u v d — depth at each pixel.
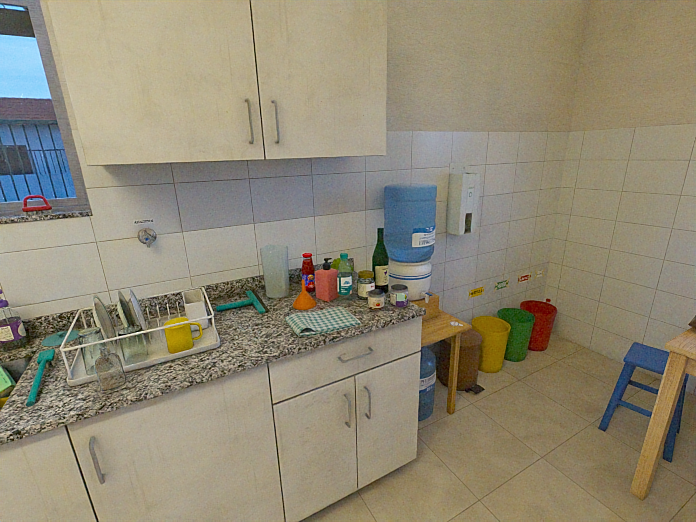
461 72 1.917
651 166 2.121
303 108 1.228
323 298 1.497
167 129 1.048
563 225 2.649
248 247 1.581
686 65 1.918
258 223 1.576
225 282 1.554
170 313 1.421
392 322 1.307
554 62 2.254
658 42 2.004
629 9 2.094
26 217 1.180
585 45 2.328
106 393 0.944
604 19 2.212
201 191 1.428
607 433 1.858
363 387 1.346
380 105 1.371
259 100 1.160
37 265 1.231
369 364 1.331
